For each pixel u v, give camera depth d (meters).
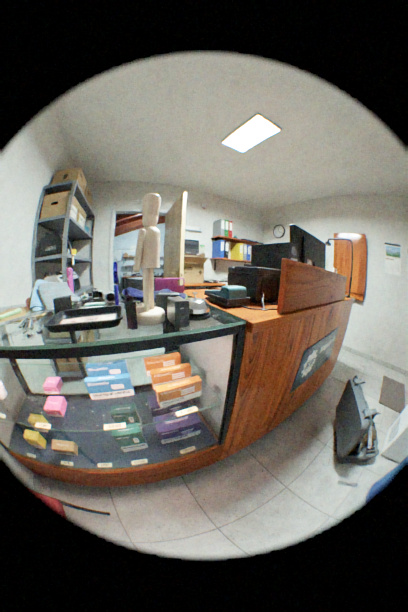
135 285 5.440
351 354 1.670
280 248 0.634
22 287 0.622
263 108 0.472
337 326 0.889
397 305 1.007
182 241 1.656
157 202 0.284
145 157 1.287
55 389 0.334
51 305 0.357
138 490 0.354
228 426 0.491
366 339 1.497
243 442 0.619
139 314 0.319
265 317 0.410
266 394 0.544
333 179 1.189
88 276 1.922
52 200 0.684
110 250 1.992
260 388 0.504
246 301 0.529
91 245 1.814
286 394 0.666
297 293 0.476
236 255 2.846
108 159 1.121
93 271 1.946
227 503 0.324
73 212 0.962
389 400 0.581
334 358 1.133
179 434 0.520
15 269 0.509
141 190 1.955
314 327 0.622
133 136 0.842
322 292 0.594
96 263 1.942
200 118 0.705
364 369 1.246
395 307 1.041
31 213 0.551
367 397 0.808
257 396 0.512
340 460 0.360
